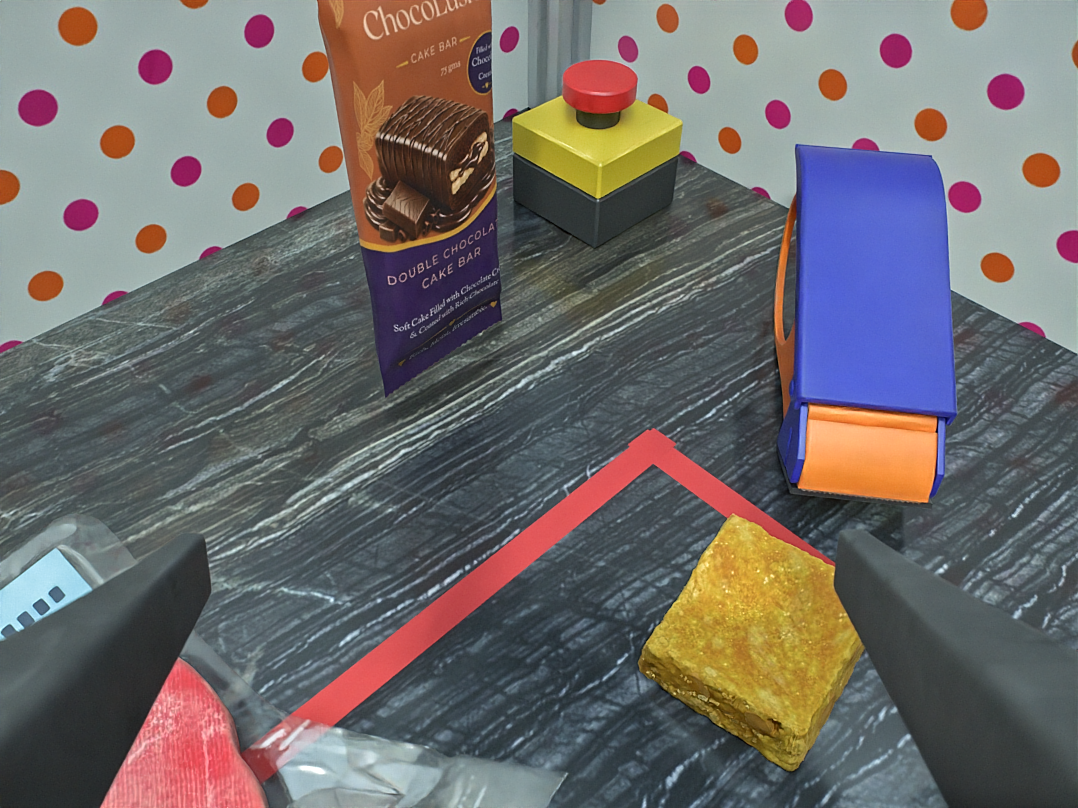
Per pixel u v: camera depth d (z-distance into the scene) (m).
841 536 0.129
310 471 0.392
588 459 0.397
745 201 0.539
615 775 0.300
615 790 0.297
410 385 0.429
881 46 0.443
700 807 0.293
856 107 0.469
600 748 0.306
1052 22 0.381
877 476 0.350
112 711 0.099
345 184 0.543
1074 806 0.074
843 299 0.366
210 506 0.378
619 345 0.449
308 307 0.469
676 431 0.409
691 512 0.377
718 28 0.508
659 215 0.528
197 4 0.422
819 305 0.366
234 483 0.387
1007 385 0.430
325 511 0.377
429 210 0.371
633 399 0.423
